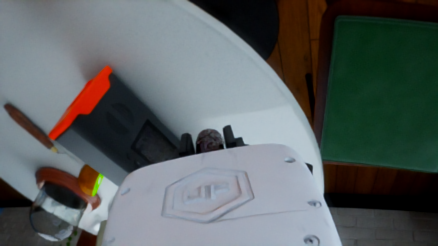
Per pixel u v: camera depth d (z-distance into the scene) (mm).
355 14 347
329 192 1551
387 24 339
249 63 205
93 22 178
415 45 354
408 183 1318
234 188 108
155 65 216
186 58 207
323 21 370
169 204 104
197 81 229
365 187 1436
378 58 394
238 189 107
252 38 779
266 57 845
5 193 2405
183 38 189
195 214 96
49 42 195
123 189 121
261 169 117
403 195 1421
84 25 180
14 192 2336
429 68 381
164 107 264
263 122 266
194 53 202
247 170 117
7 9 163
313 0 647
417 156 577
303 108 1042
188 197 107
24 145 355
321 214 94
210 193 105
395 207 1405
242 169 118
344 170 1346
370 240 1380
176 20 175
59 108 276
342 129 566
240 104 249
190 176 118
